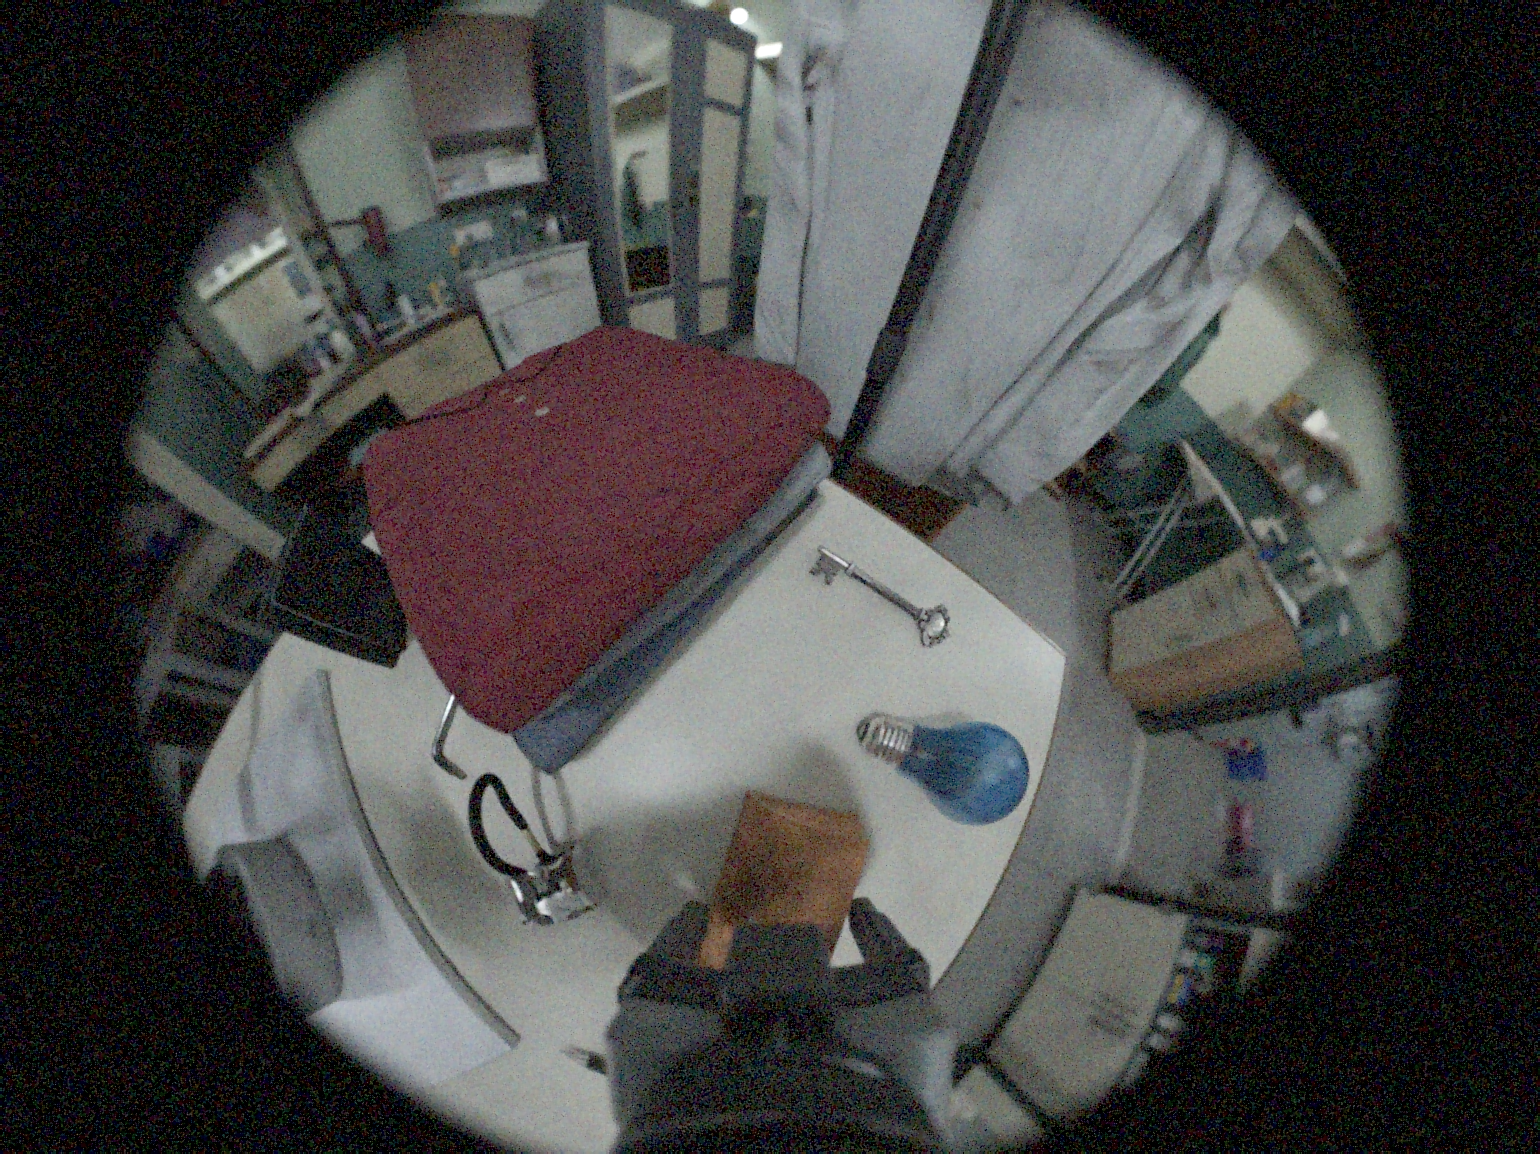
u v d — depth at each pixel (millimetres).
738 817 130
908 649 188
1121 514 1326
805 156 161
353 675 115
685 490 126
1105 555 1397
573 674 83
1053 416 215
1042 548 1305
